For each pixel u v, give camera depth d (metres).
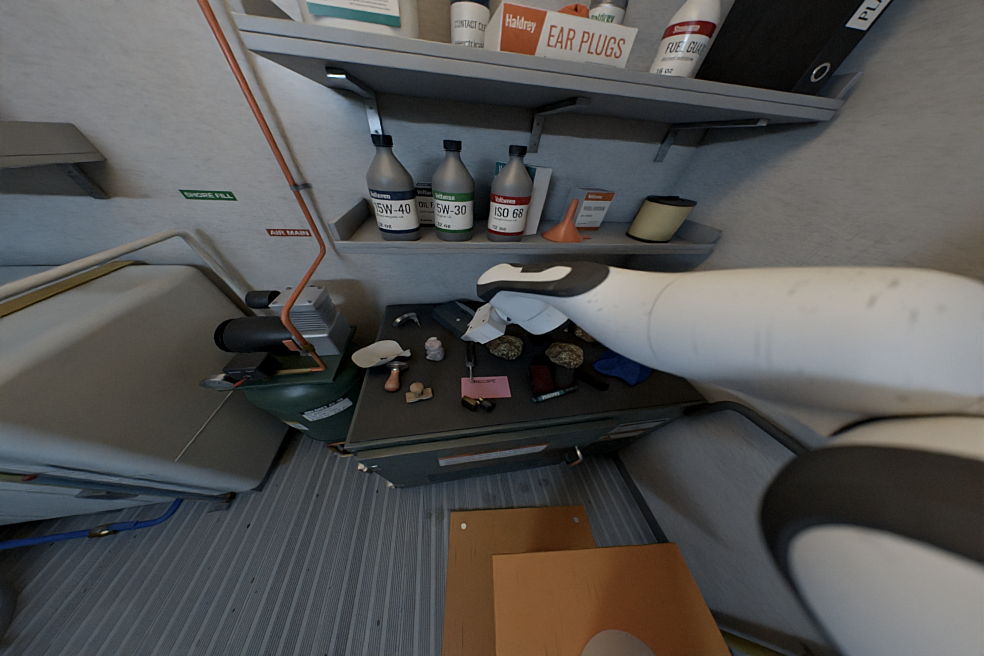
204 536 0.869
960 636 0.053
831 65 0.396
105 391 0.517
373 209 0.707
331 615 0.745
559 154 0.667
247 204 0.651
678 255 0.782
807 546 0.078
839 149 0.456
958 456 0.073
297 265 0.809
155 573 0.790
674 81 0.374
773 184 0.549
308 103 0.522
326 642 0.704
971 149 0.344
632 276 0.218
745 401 0.627
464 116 0.576
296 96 0.511
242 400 0.853
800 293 0.121
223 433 0.775
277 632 0.714
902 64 0.390
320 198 0.665
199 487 0.765
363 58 0.311
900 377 0.096
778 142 0.537
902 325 0.096
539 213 0.623
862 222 0.436
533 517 0.962
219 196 0.627
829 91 0.440
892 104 0.401
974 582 0.054
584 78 0.356
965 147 0.347
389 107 0.545
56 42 0.421
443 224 0.543
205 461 0.714
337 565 0.831
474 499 1.010
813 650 0.532
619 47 0.367
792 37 0.411
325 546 0.867
